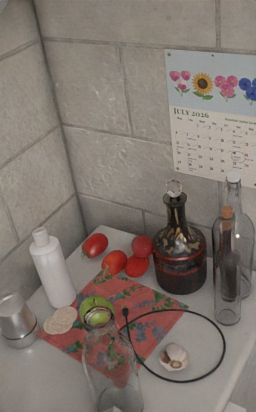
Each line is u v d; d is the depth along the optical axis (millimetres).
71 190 1342
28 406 886
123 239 1246
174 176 1124
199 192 1111
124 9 939
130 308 1047
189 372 901
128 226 1327
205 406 842
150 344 962
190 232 1009
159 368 917
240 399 979
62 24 1043
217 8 840
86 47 1044
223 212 823
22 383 928
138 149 1137
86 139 1215
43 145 1196
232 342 944
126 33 968
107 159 1216
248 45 845
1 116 1055
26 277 1259
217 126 976
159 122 1055
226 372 891
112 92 1078
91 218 1400
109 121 1135
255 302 1019
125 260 1126
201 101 962
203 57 904
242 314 997
